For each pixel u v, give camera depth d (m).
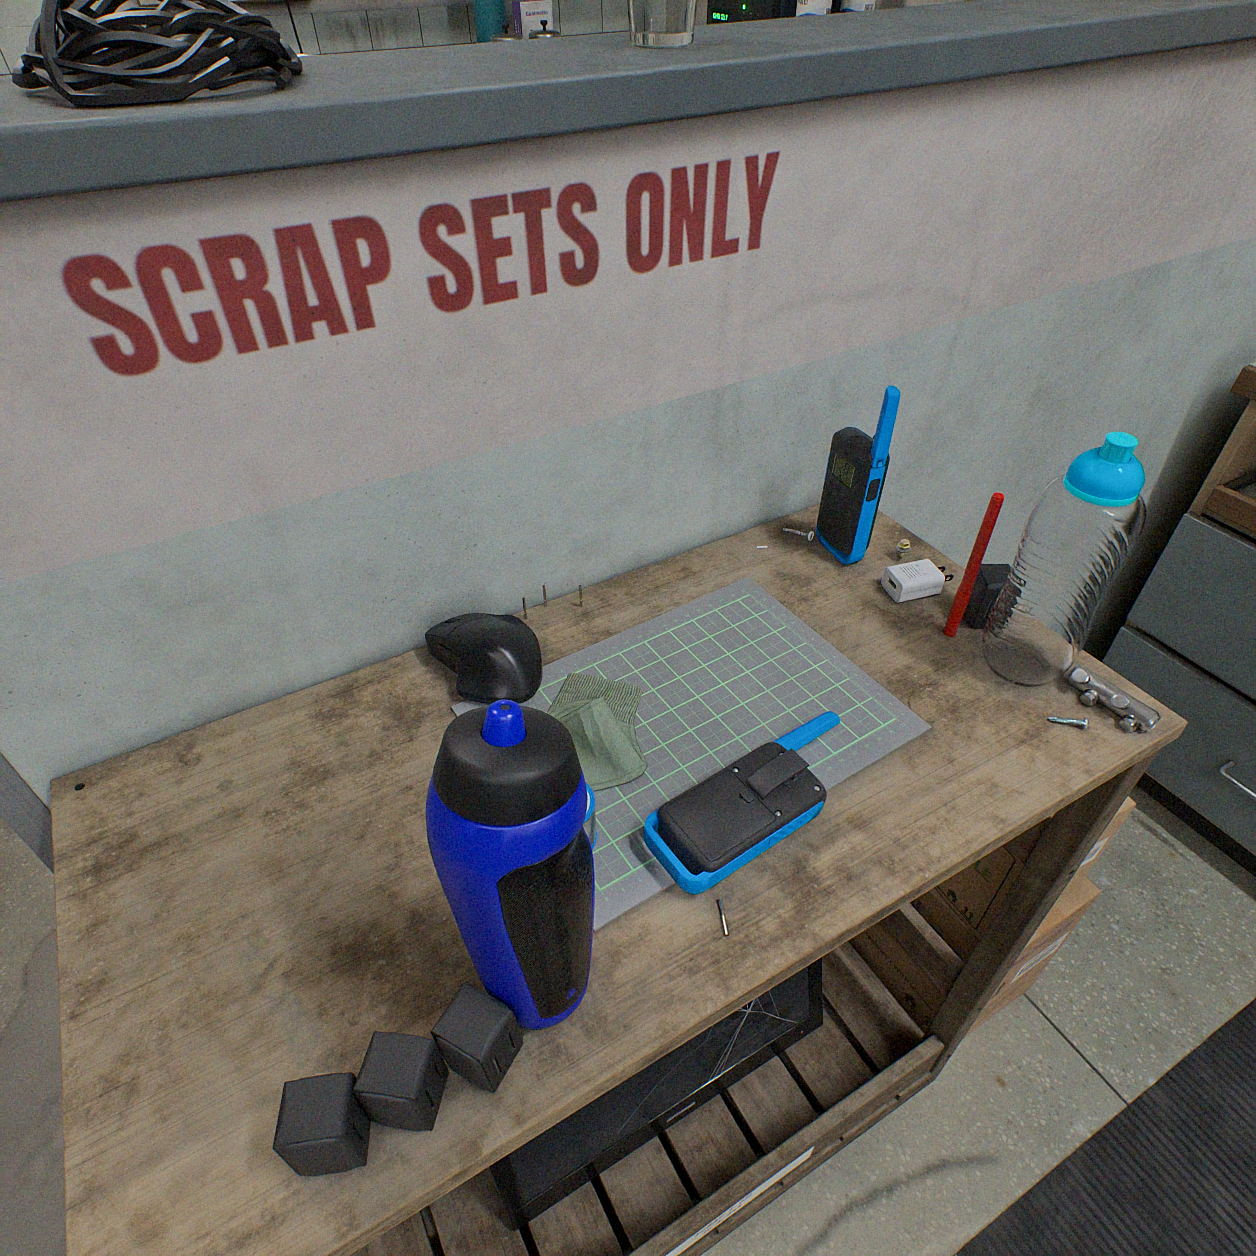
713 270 0.621
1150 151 0.792
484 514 0.647
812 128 0.593
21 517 0.482
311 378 0.518
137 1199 0.398
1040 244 0.791
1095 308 0.898
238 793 0.576
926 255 0.723
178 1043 0.451
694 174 0.566
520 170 0.507
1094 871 1.364
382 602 0.648
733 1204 0.914
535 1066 0.439
